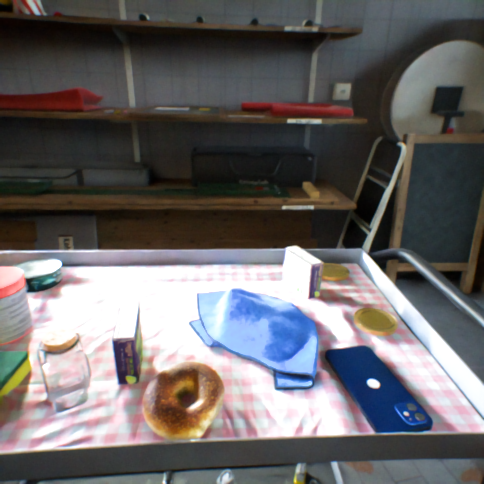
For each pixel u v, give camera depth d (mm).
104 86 2186
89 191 1971
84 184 2181
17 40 2079
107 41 2102
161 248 2416
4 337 560
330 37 2067
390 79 2247
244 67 2192
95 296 696
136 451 381
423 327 592
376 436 395
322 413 456
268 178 2136
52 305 667
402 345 584
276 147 2267
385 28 2165
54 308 658
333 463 1060
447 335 1968
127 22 1798
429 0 2128
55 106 1749
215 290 723
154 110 1930
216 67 2183
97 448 376
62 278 752
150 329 607
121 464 387
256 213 2464
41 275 698
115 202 1871
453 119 2105
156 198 1893
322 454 400
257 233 2499
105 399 474
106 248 2393
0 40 2075
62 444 417
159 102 2236
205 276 776
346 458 405
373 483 1237
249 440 386
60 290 715
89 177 2167
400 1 2120
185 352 557
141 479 1025
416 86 2134
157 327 612
